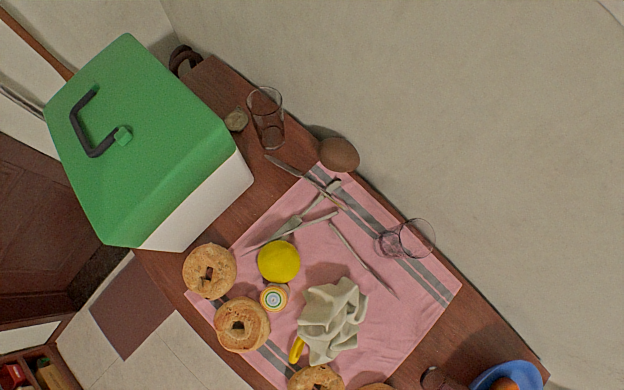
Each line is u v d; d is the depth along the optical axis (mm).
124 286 1202
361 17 198
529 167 175
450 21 142
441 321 375
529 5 92
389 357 358
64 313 1037
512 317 377
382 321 373
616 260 136
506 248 275
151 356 1117
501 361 353
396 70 221
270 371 348
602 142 106
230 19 359
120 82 254
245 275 385
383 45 208
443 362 356
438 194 323
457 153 241
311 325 350
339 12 210
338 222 411
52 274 993
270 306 320
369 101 291
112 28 459
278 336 363
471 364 354
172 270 382
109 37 471
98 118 241
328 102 363
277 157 437
